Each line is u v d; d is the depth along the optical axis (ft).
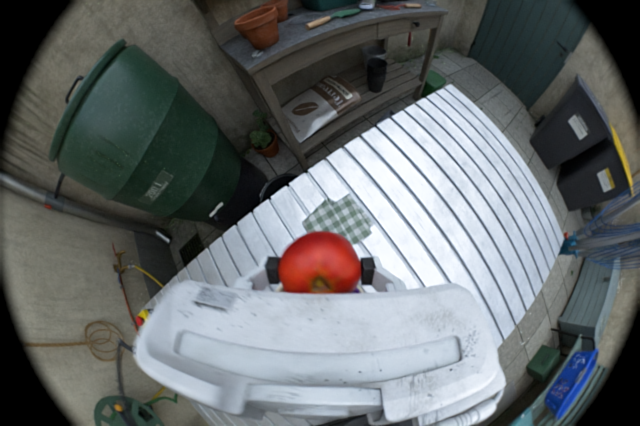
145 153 1.266
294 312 0.294
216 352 0.213
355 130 4.330
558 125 2.017
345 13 1.633
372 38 1.951
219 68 2.410
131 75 0.795
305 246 0.435
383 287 0.420
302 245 0.440
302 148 3.585
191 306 0.278
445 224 1.359
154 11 0.782
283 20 1.771
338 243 0.437
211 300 0.299
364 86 3.793
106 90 0.611
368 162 1.577
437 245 1.333
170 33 1.288
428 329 0.244
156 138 1.323
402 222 1.420
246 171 3.414
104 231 2.318
